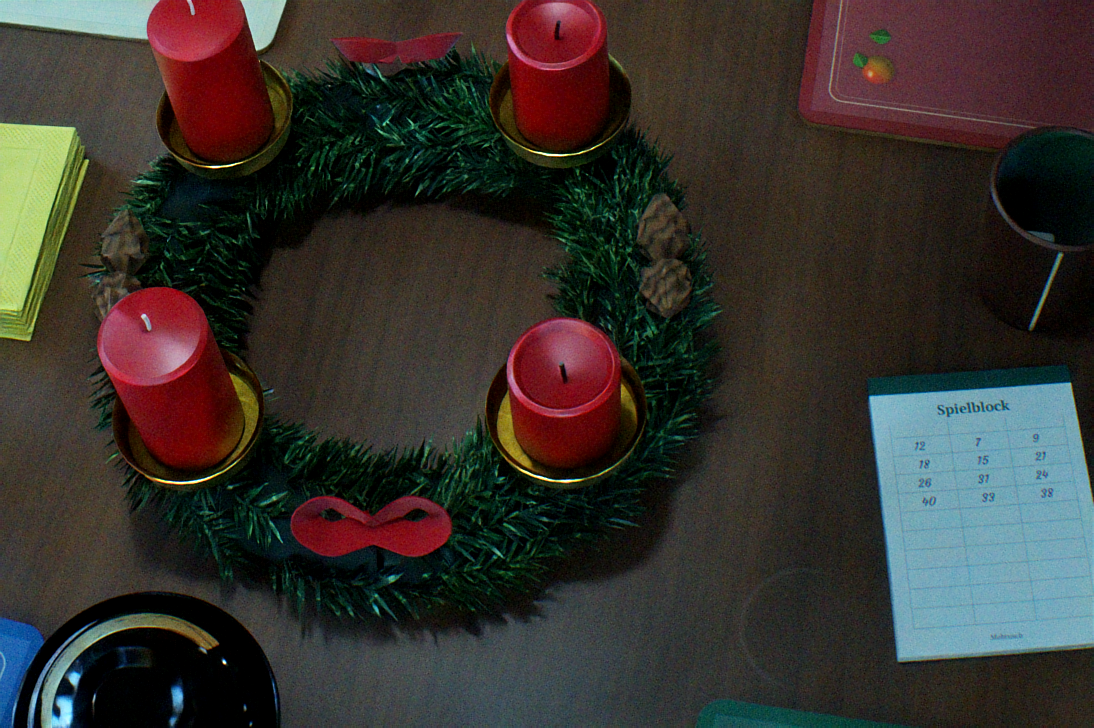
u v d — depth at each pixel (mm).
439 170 961
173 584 855
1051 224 875
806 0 1019
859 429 841
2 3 1124
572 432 747
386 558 798
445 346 916
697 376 832
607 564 822
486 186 937
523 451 788
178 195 946
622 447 780
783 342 881
